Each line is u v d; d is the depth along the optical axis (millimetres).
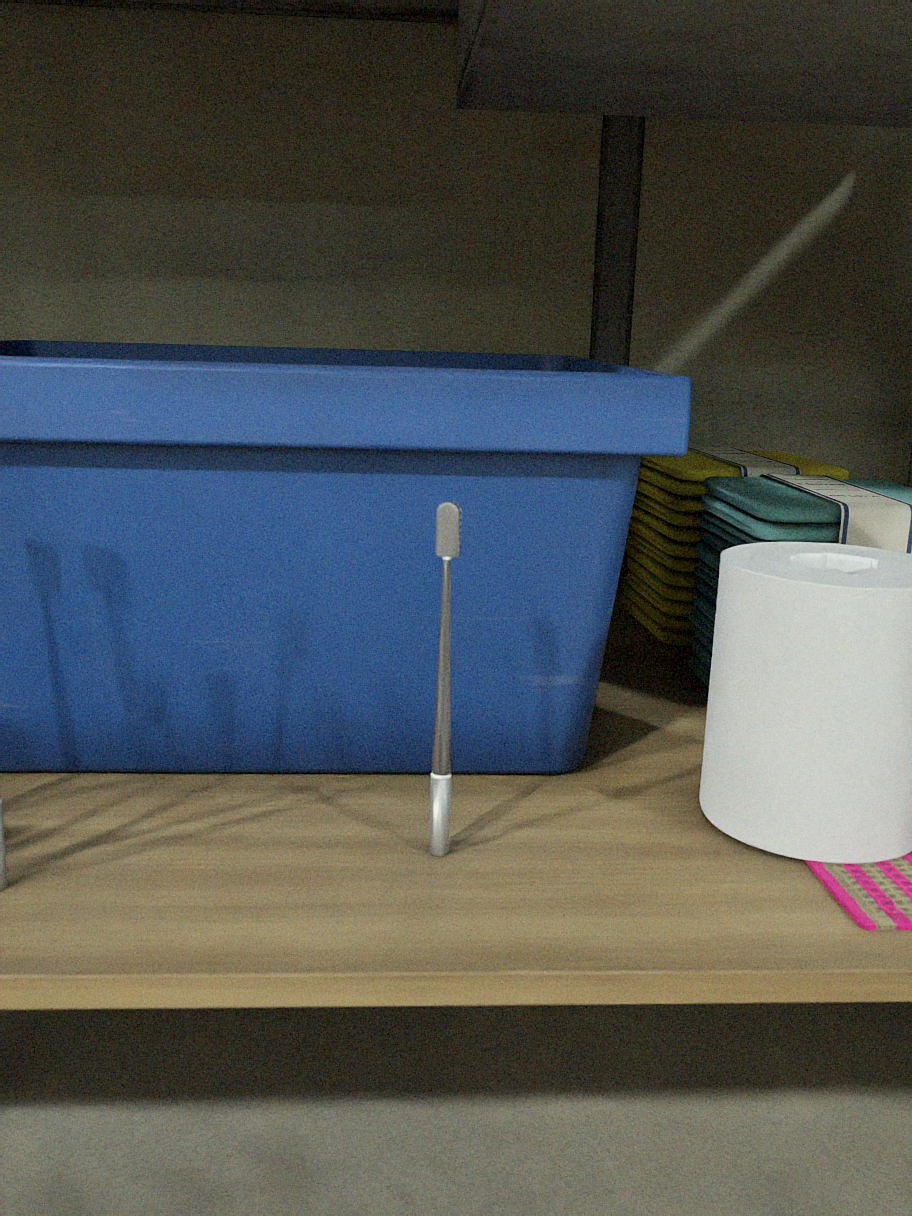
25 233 1159
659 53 611
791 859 617
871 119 780
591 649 692
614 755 759
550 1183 705
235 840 620
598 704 861
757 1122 765
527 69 659
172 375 606
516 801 681
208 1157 718
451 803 676
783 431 1257
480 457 645
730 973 509
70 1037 833
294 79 1138
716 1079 807
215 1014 865
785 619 588
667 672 946
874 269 1219
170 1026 849
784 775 605
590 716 717
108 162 1147
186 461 636
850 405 1254
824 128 1180
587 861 608
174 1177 701
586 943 527
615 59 628
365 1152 726
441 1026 859
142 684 681
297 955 510
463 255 1190
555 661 691
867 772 594
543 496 655
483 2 575
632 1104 779
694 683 919
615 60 630
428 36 1136
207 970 496
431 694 694
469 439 624
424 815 658
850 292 1223
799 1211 688
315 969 499
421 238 1183
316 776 710
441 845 606
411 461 643
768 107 749
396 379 614
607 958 515
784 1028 869
